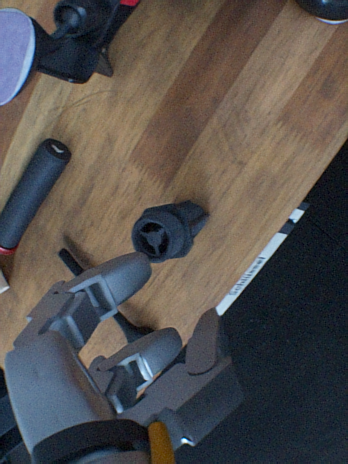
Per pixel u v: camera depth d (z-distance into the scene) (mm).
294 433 1300
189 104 330
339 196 1082
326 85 281
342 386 1189
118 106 358
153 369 262
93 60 301
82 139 381
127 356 255
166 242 305
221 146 327
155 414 164
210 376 174
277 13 282
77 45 308
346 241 1100
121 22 320
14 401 156
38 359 173
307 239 1148
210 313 222
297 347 1231
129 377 247
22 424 148
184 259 364
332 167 1073
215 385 175
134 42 337
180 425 170
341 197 1080
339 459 1244
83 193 394
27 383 161
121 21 320
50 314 210
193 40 315
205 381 172
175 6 314
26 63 236
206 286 361
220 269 352
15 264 459
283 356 1258
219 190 337
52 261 432
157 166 355
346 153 1047
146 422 162
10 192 437
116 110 360
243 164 323
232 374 181
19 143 417
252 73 303
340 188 1076
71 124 383
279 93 298
